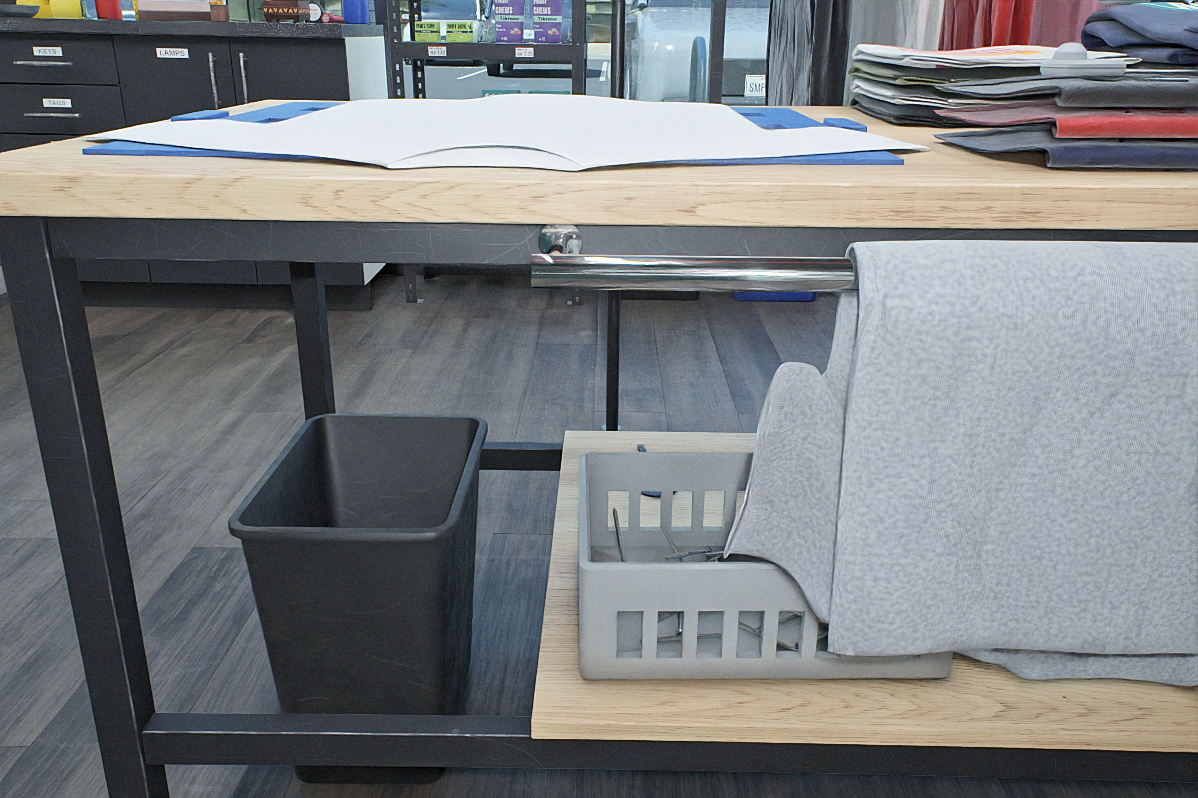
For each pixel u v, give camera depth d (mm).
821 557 796
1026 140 933
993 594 735
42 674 1473
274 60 3025
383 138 907
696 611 973
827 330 3199
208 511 1965
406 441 1433
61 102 3075
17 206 754
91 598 908
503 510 1980
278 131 957
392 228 791
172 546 1833
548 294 3599
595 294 3606
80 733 1351
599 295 3593
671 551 1239
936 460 694
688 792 1255
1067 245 680
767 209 748
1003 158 888
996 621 744
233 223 792
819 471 781
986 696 997
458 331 3147
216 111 1146
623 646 1047
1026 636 747
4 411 2460
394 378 2719
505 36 3316
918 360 671
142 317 3257
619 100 1381
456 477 1449
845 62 1504
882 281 666
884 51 1256
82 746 1327
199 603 1653
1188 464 695
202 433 2339
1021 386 677
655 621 976
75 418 846
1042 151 942
